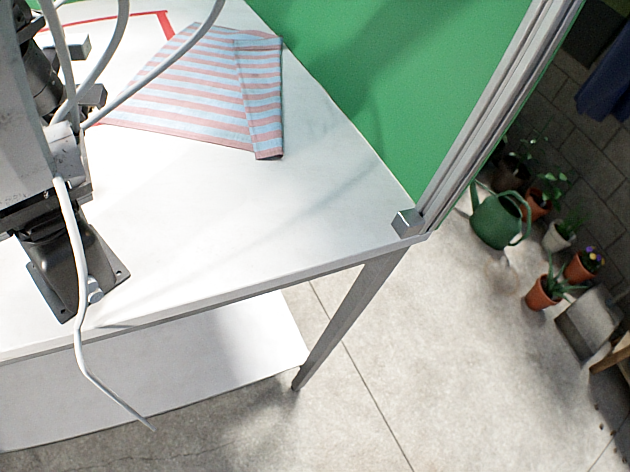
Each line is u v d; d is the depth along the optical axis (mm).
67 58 183
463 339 1417
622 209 1523
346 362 1275
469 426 1199
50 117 380
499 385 1318
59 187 231
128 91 261
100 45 630
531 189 1905
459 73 377
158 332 979
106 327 332
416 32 414
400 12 426
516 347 1438
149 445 983
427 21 393
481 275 1640
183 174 460
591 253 1597
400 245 475
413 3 401
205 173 468
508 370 1365
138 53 627
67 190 246
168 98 550
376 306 1435
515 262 1741
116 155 459
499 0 298
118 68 586
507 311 1545
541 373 1381
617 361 1285
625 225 1525
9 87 120
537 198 1902
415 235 475
